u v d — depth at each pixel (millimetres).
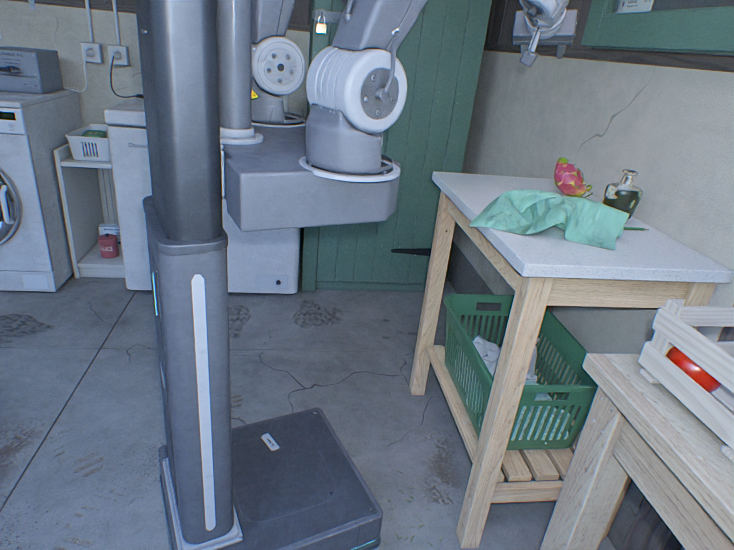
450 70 2192
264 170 652
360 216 733
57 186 2289
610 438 678
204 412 864
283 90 956
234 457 1225
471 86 2232
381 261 2550
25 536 1247
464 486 1522
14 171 2058
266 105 948
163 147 681
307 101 2541
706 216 1108
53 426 1584
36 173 2096
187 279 750
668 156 1226
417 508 1433
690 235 1151
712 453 541
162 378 949
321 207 698
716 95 1092
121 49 2401
